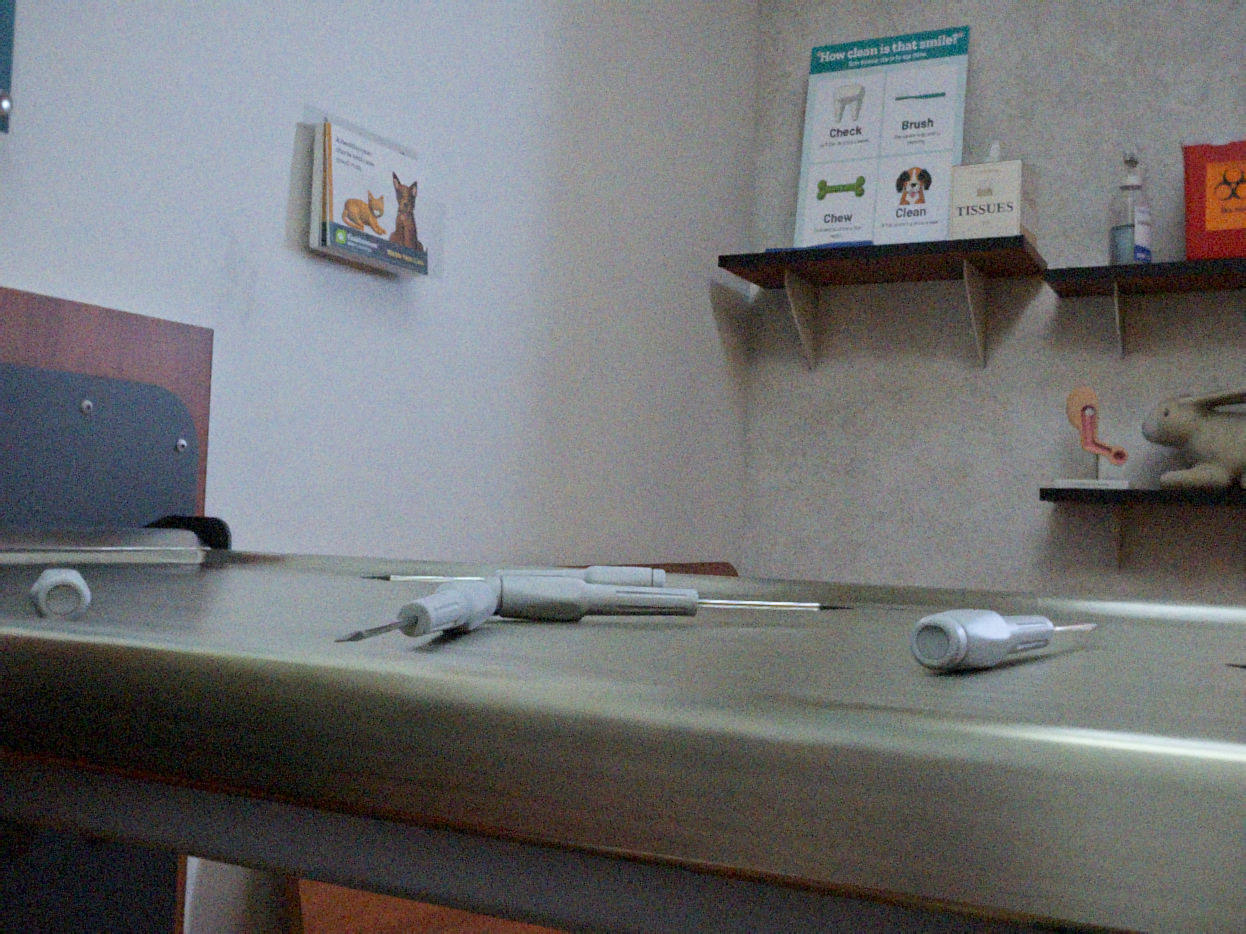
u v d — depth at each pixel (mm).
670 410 2098
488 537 1624
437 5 1517
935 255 2043
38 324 1003
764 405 2377
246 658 308
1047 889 222
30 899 994
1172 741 218
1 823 829
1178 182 2079
